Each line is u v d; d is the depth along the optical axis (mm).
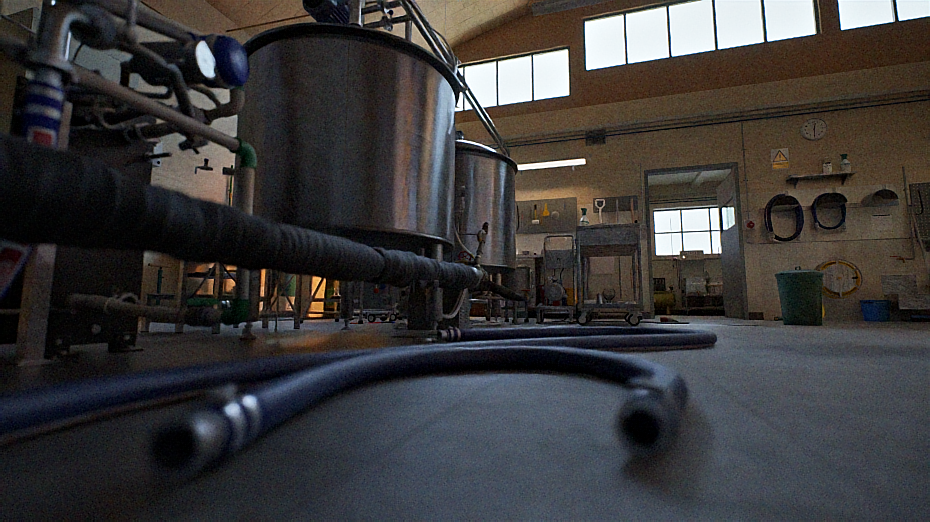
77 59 3522
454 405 638
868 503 319
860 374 951
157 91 4613
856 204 5537
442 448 442
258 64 2023
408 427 519
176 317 1249
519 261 6268
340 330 2784
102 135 1383
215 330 2356
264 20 5743
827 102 5777
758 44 6109
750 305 5783
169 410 603
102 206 594
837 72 5780
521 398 689
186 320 1224
